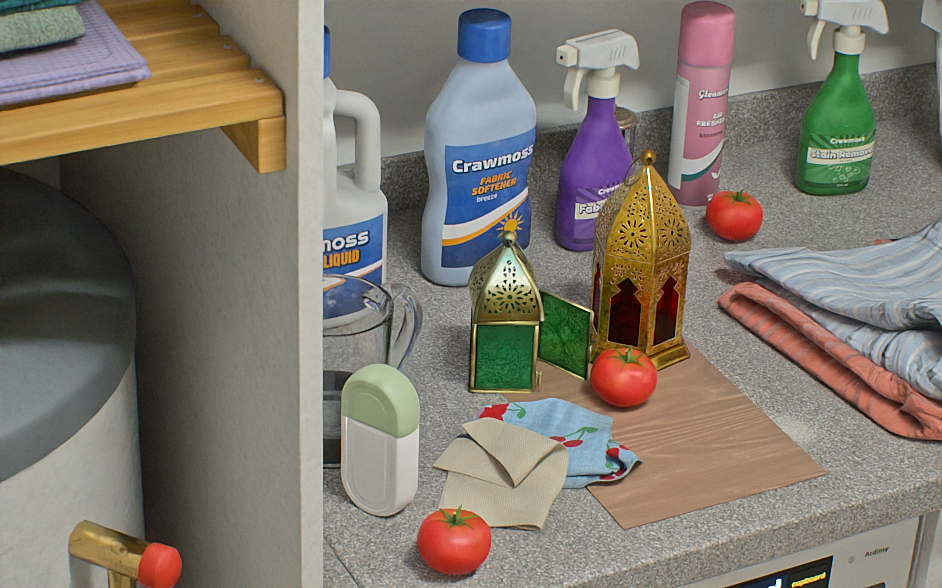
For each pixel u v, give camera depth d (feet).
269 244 4.845
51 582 5.179
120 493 5.428
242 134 4.659
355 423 5.595
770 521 5.741
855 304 6.314
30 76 4.464
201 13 4.897
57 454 5.049
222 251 5.186
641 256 6.196
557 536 5.652
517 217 6.754
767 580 6.062
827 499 5.838
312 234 4.666
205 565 5.924
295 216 4.645
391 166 7.106
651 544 5.635
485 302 6.093
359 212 6.366
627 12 7.285
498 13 6.480
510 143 6.587
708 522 5.728
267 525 5.298
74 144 4.373
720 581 5.980
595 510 5.760
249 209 4.929
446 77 7.087
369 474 5.644
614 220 6.198
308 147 4.553
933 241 6.862
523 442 5.888
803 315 6.479
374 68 6.946
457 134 6.492
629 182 6.215
